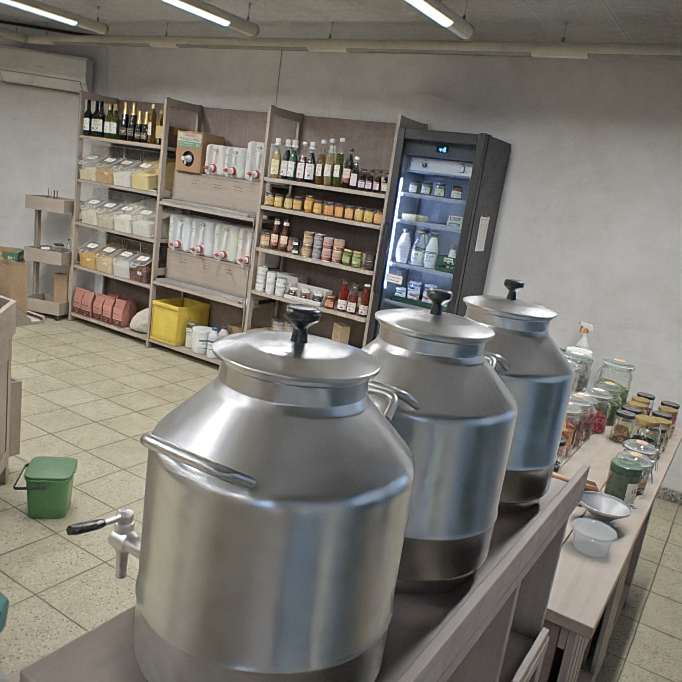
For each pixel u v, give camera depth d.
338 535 0.516
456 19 3.294
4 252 6.025
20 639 2.165
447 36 4.248
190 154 5.335
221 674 0.533
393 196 4.263
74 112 6.239
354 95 4.850
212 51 5.490
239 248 5.177
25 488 2.799
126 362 5.221
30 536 2.738
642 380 4.053
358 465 0.534
